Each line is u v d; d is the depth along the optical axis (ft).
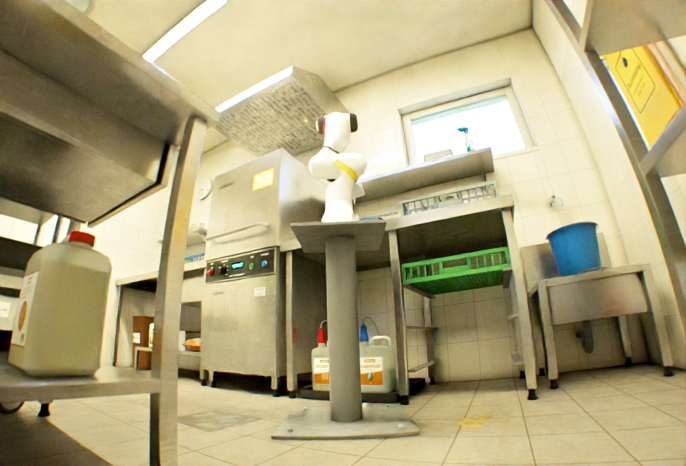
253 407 4.225
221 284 6.364
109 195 2.596
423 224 5.095
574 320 3.998
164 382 1.672
